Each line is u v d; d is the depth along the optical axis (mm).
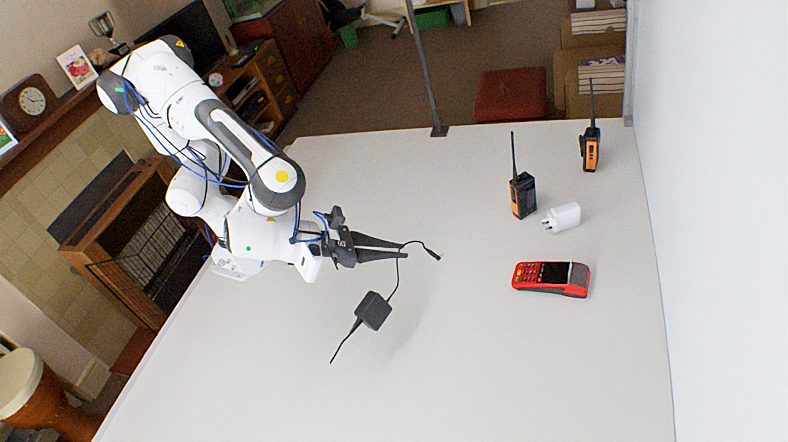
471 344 997
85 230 1939
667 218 908
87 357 2028
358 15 4455
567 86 1945
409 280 1179
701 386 617
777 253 389
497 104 2301
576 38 2389
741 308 480
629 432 771
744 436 434
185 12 2759
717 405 537
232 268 1336
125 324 2229
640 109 1239
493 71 2585
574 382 871
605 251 1081
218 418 1014
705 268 633
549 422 828
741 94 475
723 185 553
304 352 1096
